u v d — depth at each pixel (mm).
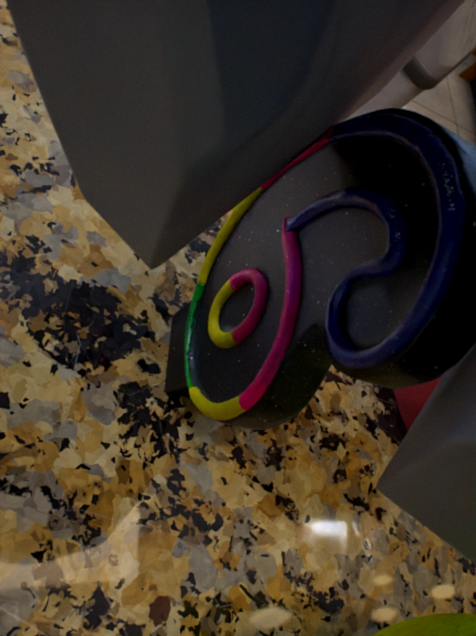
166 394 115
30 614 89
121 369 112
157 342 118
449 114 2183
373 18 52
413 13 60
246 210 103
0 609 87
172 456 111
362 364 63
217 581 108
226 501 115
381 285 66
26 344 103
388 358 61
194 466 113
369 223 71
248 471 120
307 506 125
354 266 69
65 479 99
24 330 104
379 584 128
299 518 123
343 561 125
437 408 56
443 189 59
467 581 144
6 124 116
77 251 115
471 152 63
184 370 108
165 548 105
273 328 84
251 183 68
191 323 109
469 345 62
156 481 108
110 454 105
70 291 111
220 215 70
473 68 2307
